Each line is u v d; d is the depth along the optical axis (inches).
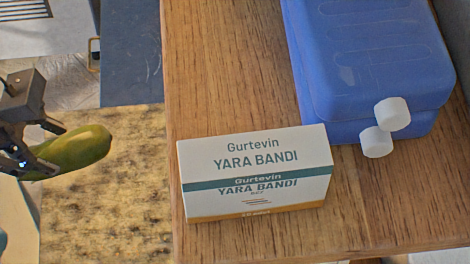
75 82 95.98
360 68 17.06
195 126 19.30
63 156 39.86
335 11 18.00
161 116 55.77
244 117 19.46
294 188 16.76
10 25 87.15
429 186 18.32
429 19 17.93
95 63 97.73
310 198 17.40
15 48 91.18
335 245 17.45
